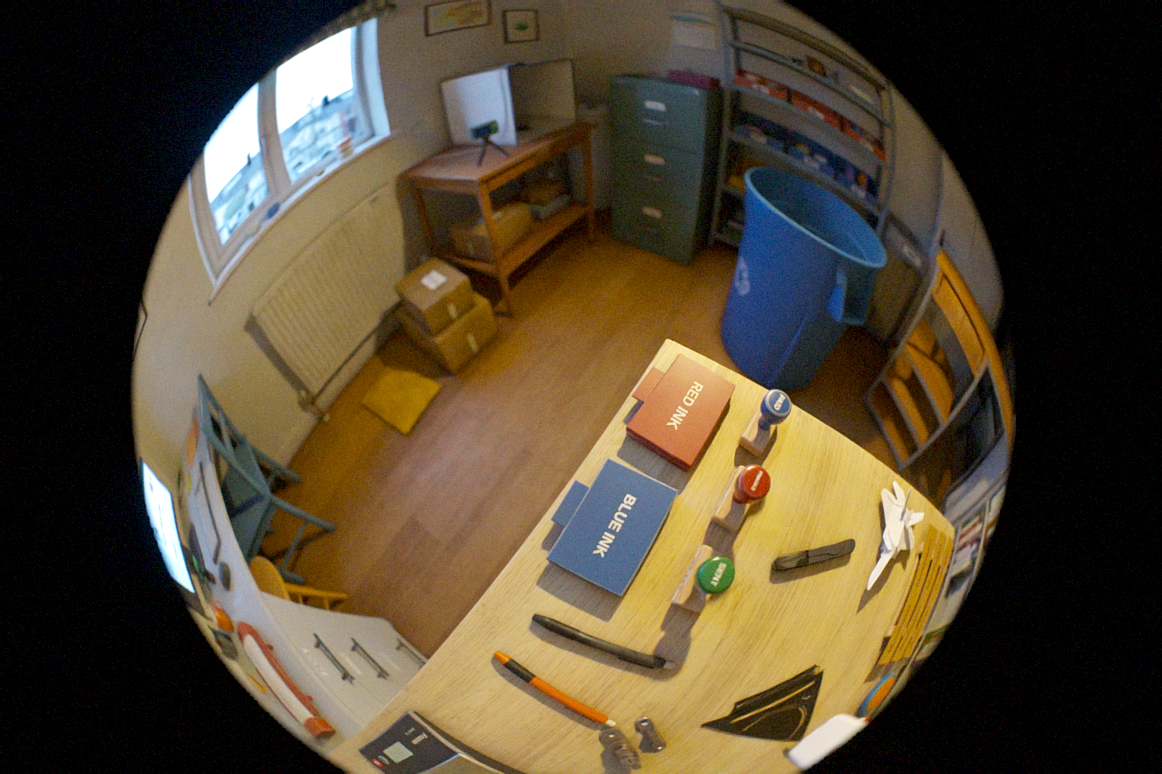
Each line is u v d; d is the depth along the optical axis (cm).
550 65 111.5
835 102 76.0
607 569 28.7
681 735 18.7
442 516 122.7
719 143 139.5
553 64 110.4
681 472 34.9
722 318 164.0
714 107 111.4
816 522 30.0
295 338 113.9
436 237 168.5
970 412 110.1
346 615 73.1
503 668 25.1
